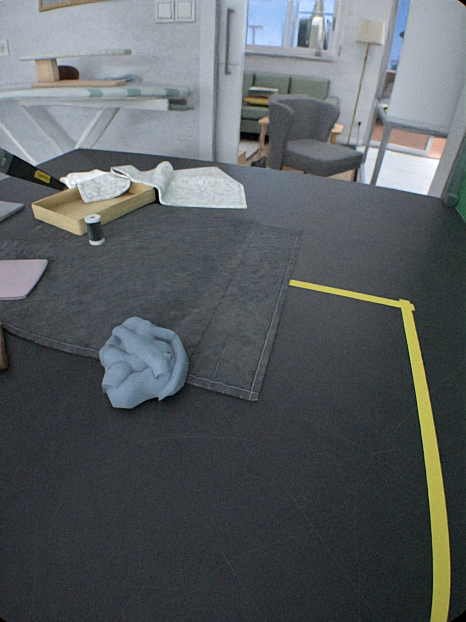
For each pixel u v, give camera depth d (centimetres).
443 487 25.8
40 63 109.5
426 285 49.7
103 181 69.0
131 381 29.8
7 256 49.9
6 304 41.0
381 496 25.4
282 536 23.0
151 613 18.8
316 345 38.6
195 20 112.1
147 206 66.6
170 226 60.0
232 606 19.4
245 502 24.9
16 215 62.7
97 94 103.5
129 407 30.1
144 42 122.6
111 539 22.2
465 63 132.9
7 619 16.7
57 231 56.9
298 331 40.3
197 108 132.5
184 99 116.2
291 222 64.7
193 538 22.6
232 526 23.4
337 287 48.0
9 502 23.3
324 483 26.2
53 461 26.3
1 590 18.3
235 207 68.7
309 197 75.9
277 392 33.1
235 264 50.9
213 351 36.5
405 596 19.6
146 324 34.9
